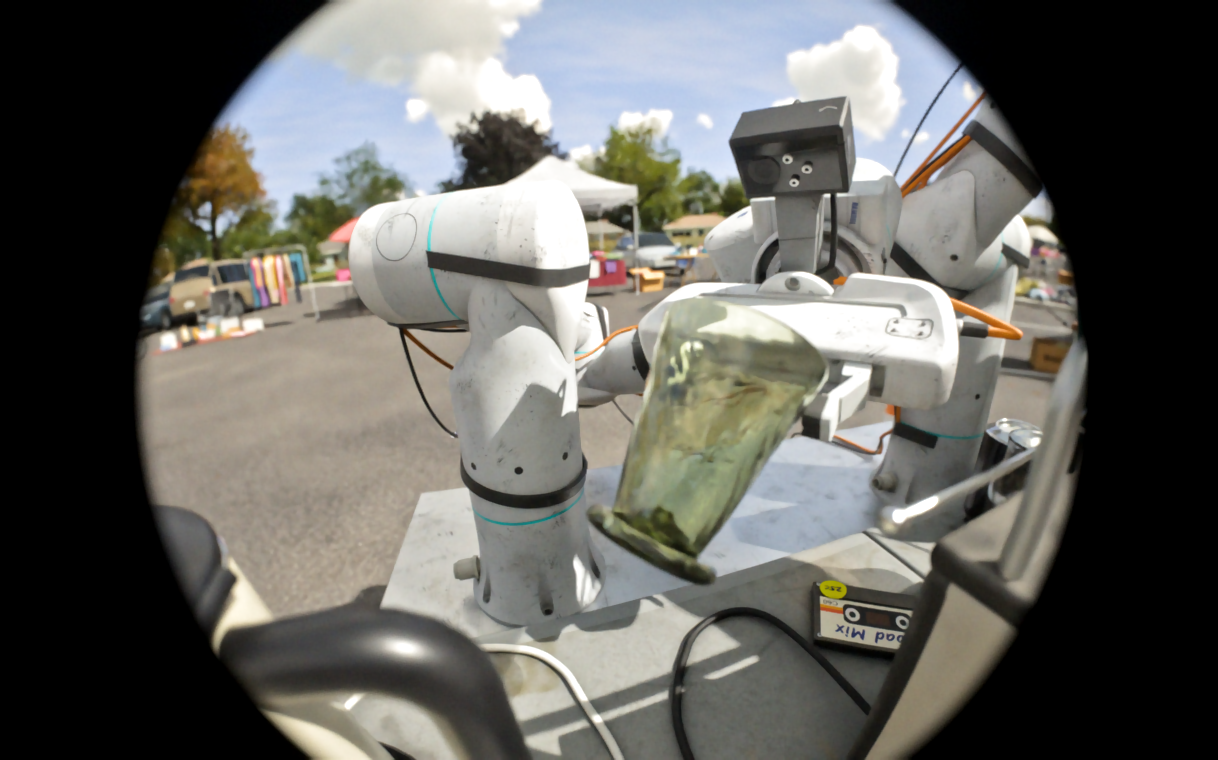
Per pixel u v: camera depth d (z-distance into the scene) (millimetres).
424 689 96
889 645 275
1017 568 109
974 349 464
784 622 319
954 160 386
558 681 283
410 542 553
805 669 278
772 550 507
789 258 277
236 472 2097
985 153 346
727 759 224
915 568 358
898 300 237
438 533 571
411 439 2455
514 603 420
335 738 121
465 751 107
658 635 318
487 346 340
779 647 298
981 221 380
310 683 86
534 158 30128
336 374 4001
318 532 1604
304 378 3931
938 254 413
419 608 442
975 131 342
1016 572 109
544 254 307
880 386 227
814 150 217
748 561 492
